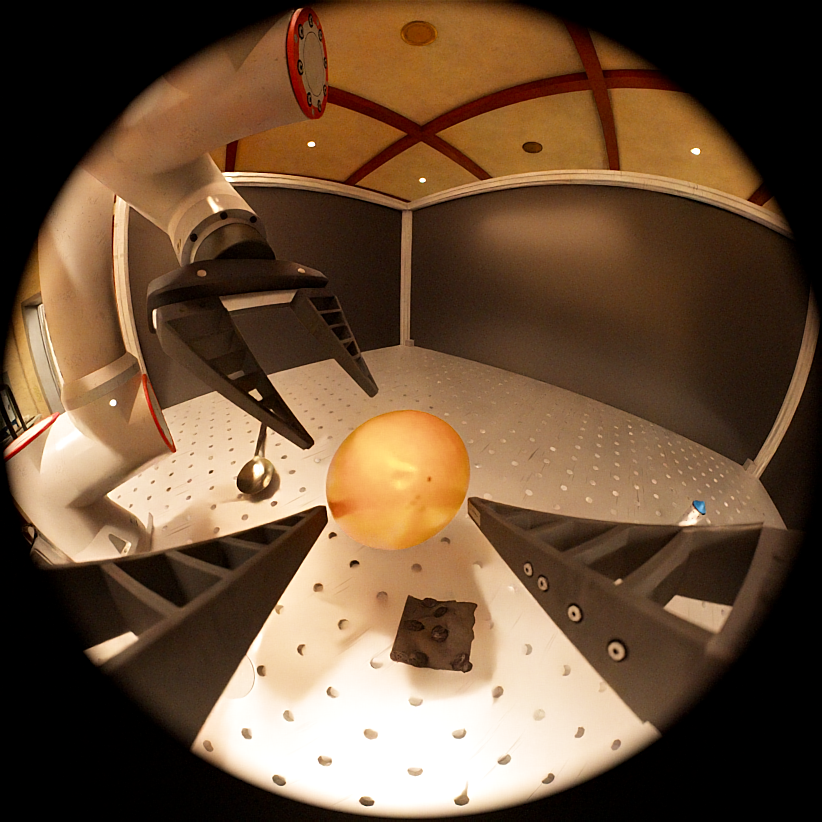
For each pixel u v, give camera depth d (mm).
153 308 57
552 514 55
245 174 372
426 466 60
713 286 220
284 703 58
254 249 108
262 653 96
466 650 116
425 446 66
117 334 96
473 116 772
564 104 425
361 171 1674
